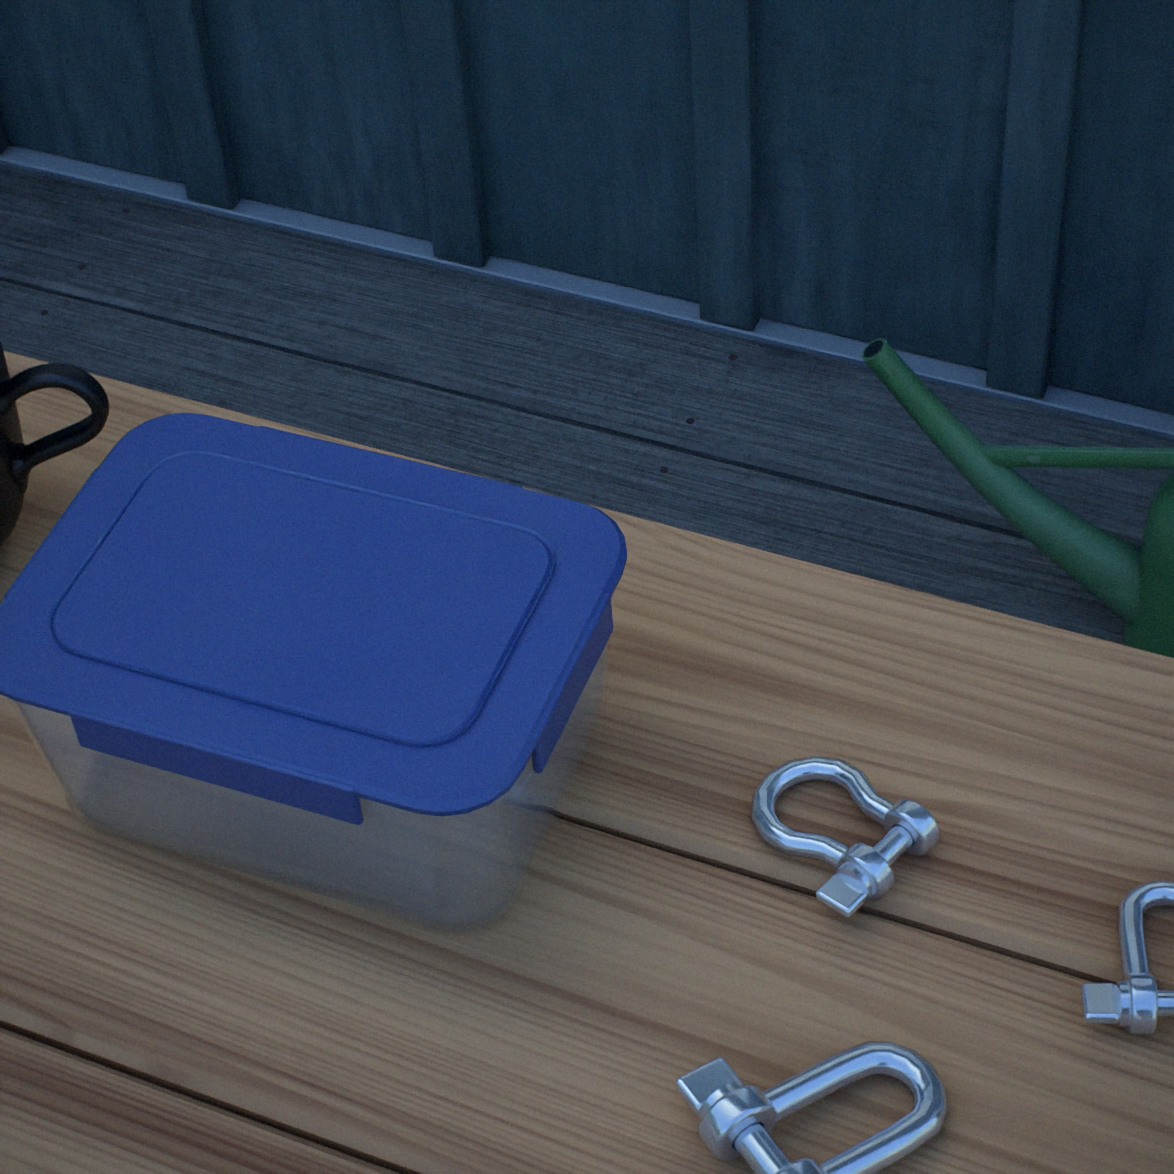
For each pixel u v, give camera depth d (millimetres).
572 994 744
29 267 2200
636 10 1910
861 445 1981
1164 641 1747
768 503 1944
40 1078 736
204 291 2162
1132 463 1691
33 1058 740
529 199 2100
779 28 1868
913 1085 708
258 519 773
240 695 725
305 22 2059
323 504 775
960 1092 713
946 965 743
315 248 2193
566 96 2001
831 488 1962
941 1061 721
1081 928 749
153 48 2154
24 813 805
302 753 709
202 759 718
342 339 2108
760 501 1946
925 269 1977
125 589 756
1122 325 1936
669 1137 709
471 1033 737
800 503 1942
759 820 775
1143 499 1922
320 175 2182
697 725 812
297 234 2208
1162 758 791
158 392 940
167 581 757
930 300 1998
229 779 720
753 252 2022
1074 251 1904
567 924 762
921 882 764
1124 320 1932
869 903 763
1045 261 1898
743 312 2065
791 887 772
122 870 786
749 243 2009
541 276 2147
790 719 812
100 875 786
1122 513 1913
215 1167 712
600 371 2060
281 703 721
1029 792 785
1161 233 1858
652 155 2009
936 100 1856
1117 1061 717
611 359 2069
